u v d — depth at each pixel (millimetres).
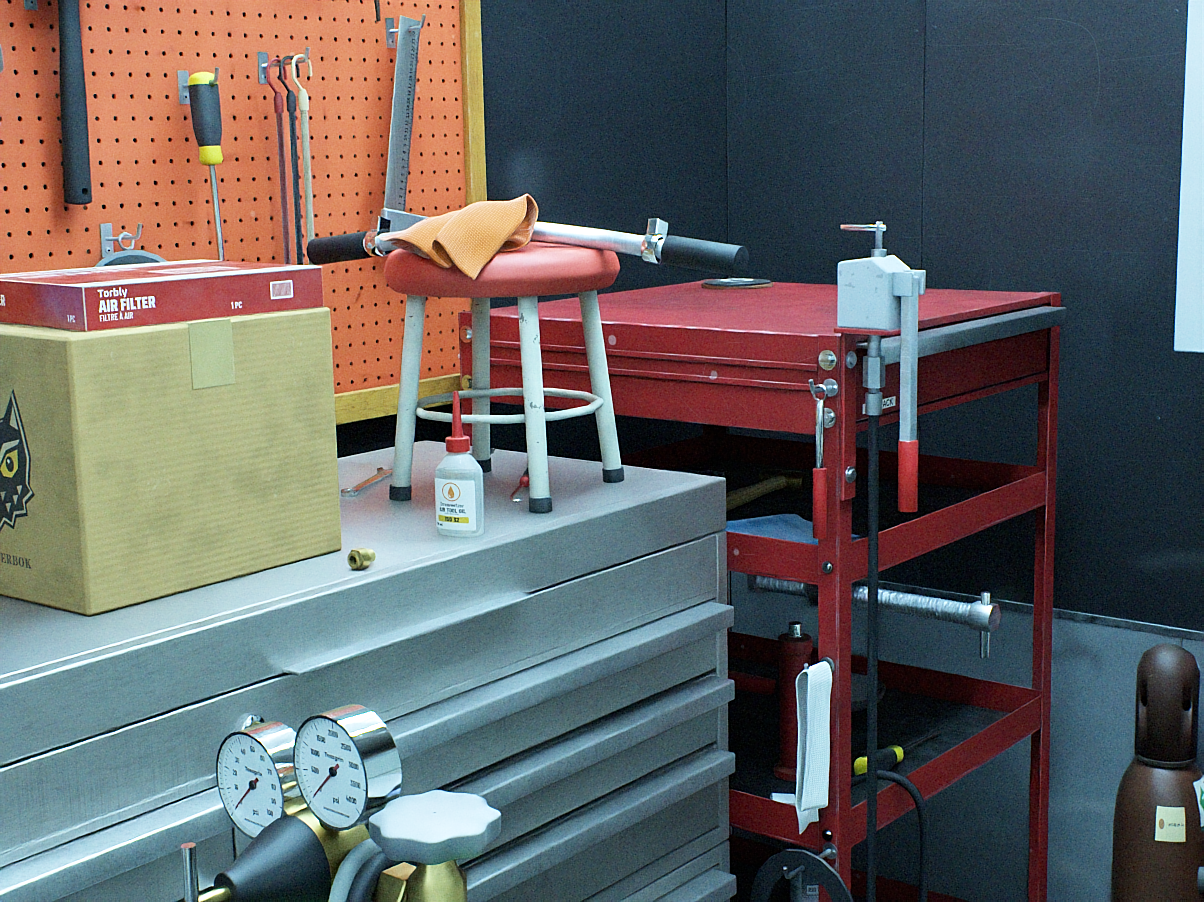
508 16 2626
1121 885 2668
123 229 2127
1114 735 2816
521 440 2740
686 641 2005
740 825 2298
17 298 1598
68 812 1407
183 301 1598
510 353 2424
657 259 1894
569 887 1932
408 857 922
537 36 2681
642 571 1983
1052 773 2895
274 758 1015
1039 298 2521
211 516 1628
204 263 1780
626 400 2310
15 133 1976
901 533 2262
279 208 2284
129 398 1545
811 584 2233
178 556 1603
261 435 1666
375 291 2432
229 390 1631
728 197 3116
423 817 939
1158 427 2694
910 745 2541
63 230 2035
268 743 1021
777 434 3128
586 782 1938
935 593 2977
